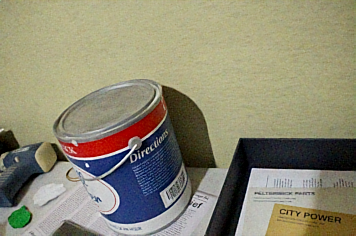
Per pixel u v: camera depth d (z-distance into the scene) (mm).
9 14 505
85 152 335
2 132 760
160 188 384
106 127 329
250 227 362
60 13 464
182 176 424
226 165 524
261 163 464
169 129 391
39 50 530
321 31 338
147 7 405
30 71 573
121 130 326
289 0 332
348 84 361
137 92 410
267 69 394
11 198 557
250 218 374
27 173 612
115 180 355
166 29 415
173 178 400
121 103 390
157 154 367
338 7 315
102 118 365
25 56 553
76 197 535
